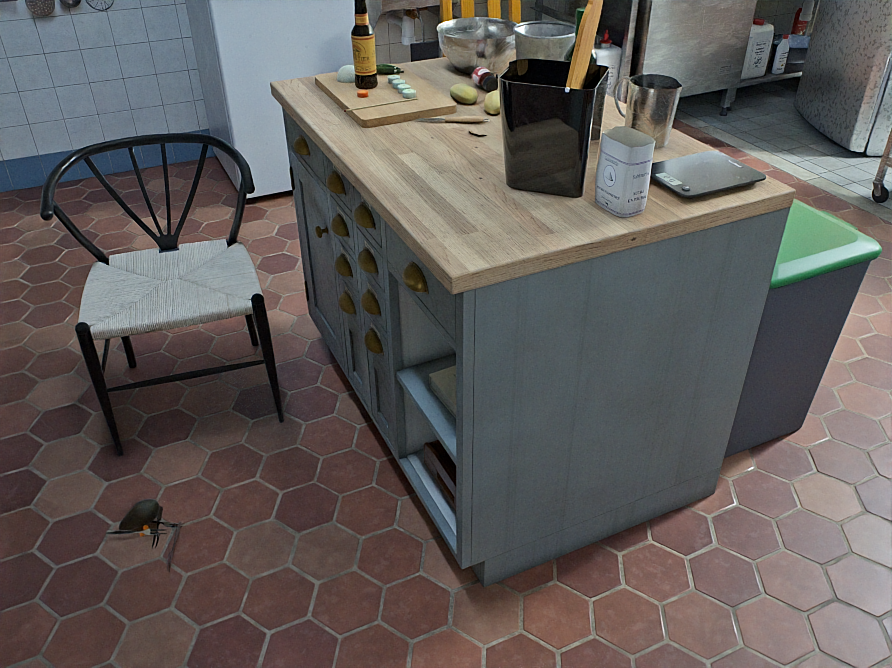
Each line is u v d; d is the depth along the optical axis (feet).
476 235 4.865
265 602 6.171
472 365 4.925
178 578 6.362
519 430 5.451
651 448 6.272
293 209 11.829
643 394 5.854
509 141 5.221
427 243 4.785
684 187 5.259
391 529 6.763
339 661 5.754
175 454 7.531
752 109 15.268
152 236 7.736
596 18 4.979
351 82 7.089
